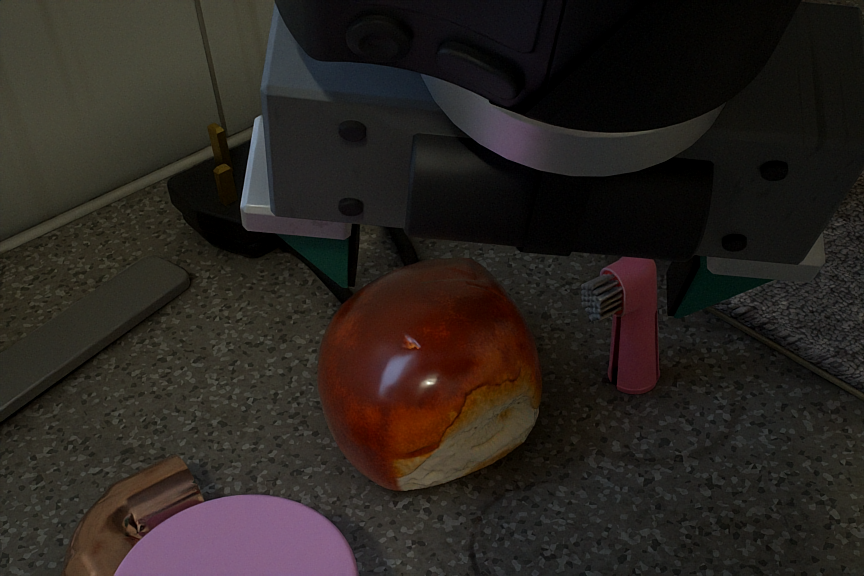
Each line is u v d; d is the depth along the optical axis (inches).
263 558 12.74
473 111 10.09
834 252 19.73
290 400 18.73
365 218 12.21
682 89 9.05
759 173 11.08
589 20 8.30
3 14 20.50
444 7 8.80
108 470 17.93
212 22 23.05
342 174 11.56
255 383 19.07
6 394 18.80
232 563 12.72
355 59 9.55
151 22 22.27
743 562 15.85
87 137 22.57
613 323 17.74
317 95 10.57
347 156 11.29
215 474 17.71
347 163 11.39
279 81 10.58
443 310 16.66
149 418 18.67
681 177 10.91
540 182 10.42
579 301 19.92
